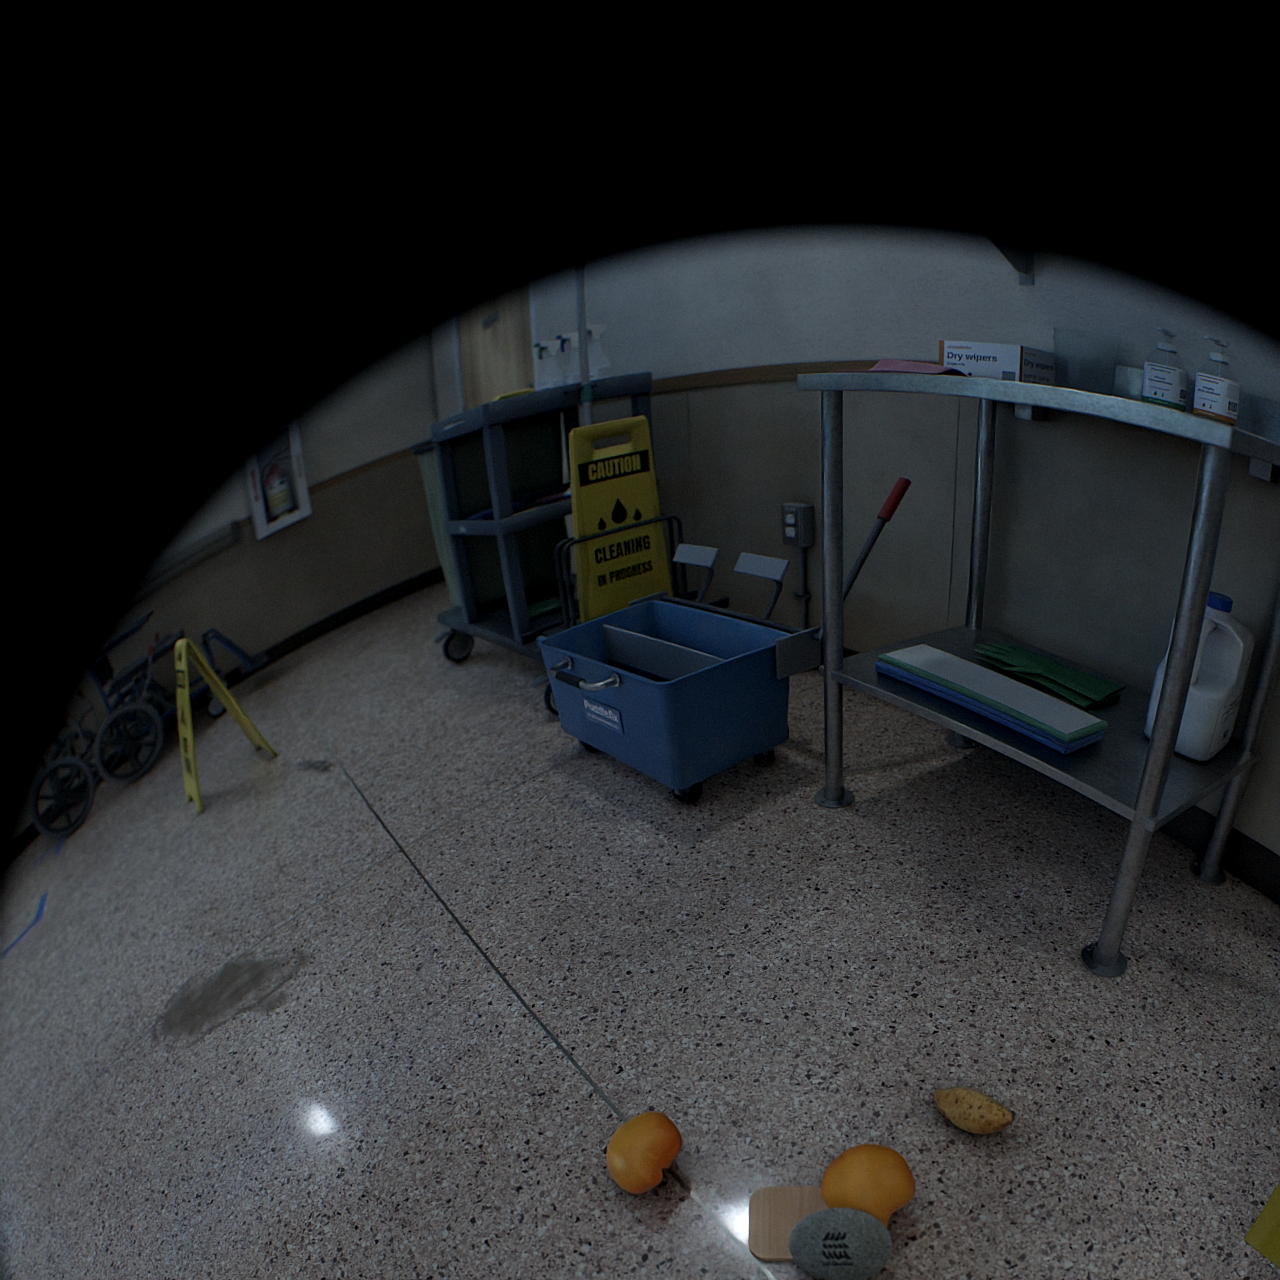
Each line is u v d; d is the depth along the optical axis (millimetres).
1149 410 567
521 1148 1042
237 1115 1070
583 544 1519
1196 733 1094
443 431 1355
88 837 1919
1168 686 853
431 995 1225
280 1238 936
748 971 1243
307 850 1554
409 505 2783
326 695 2276
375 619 2950
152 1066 1141
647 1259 946
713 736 1425
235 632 2531
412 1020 1191
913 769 1628
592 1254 948
